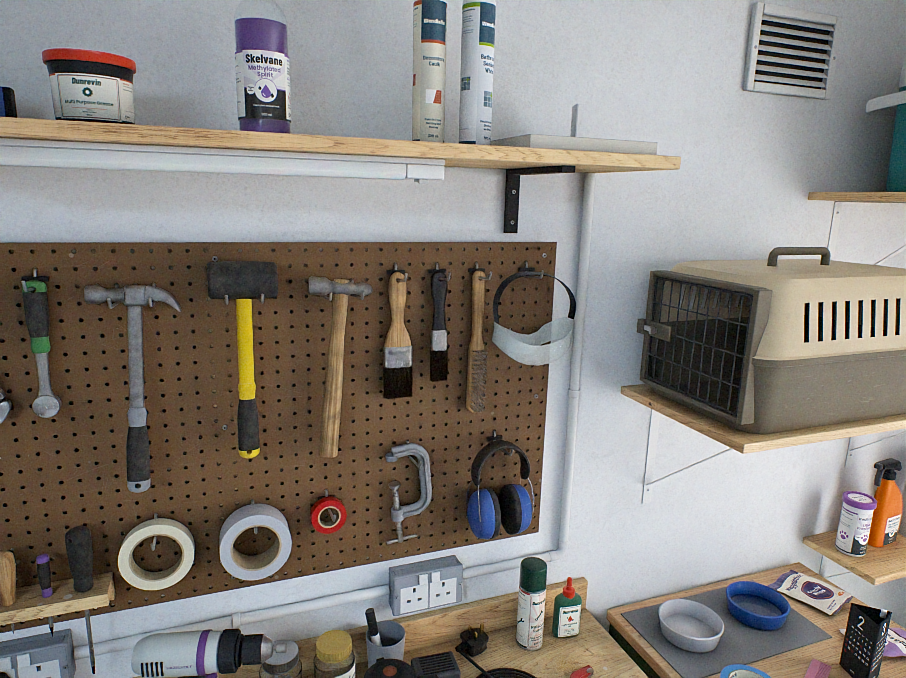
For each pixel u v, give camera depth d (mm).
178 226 963
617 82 1177
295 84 978
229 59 938
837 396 1102
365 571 1213
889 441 1710
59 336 915
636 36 1170
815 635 1369
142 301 905
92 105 735
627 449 1383
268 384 1040
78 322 920
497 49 1081
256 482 1069
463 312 1139
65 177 896
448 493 1212
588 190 1181
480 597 1327
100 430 963
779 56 1296
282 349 1036
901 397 1170
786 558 1662
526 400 1229
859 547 1566
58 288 923
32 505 951
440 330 1102
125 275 928
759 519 1590
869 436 1675
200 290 970
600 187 1213
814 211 1426
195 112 937
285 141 767
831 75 1339
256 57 804
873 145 1447
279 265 1004
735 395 1276
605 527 1410
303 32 966
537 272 1144
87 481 972
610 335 1299
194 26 912
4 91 796
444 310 1101
